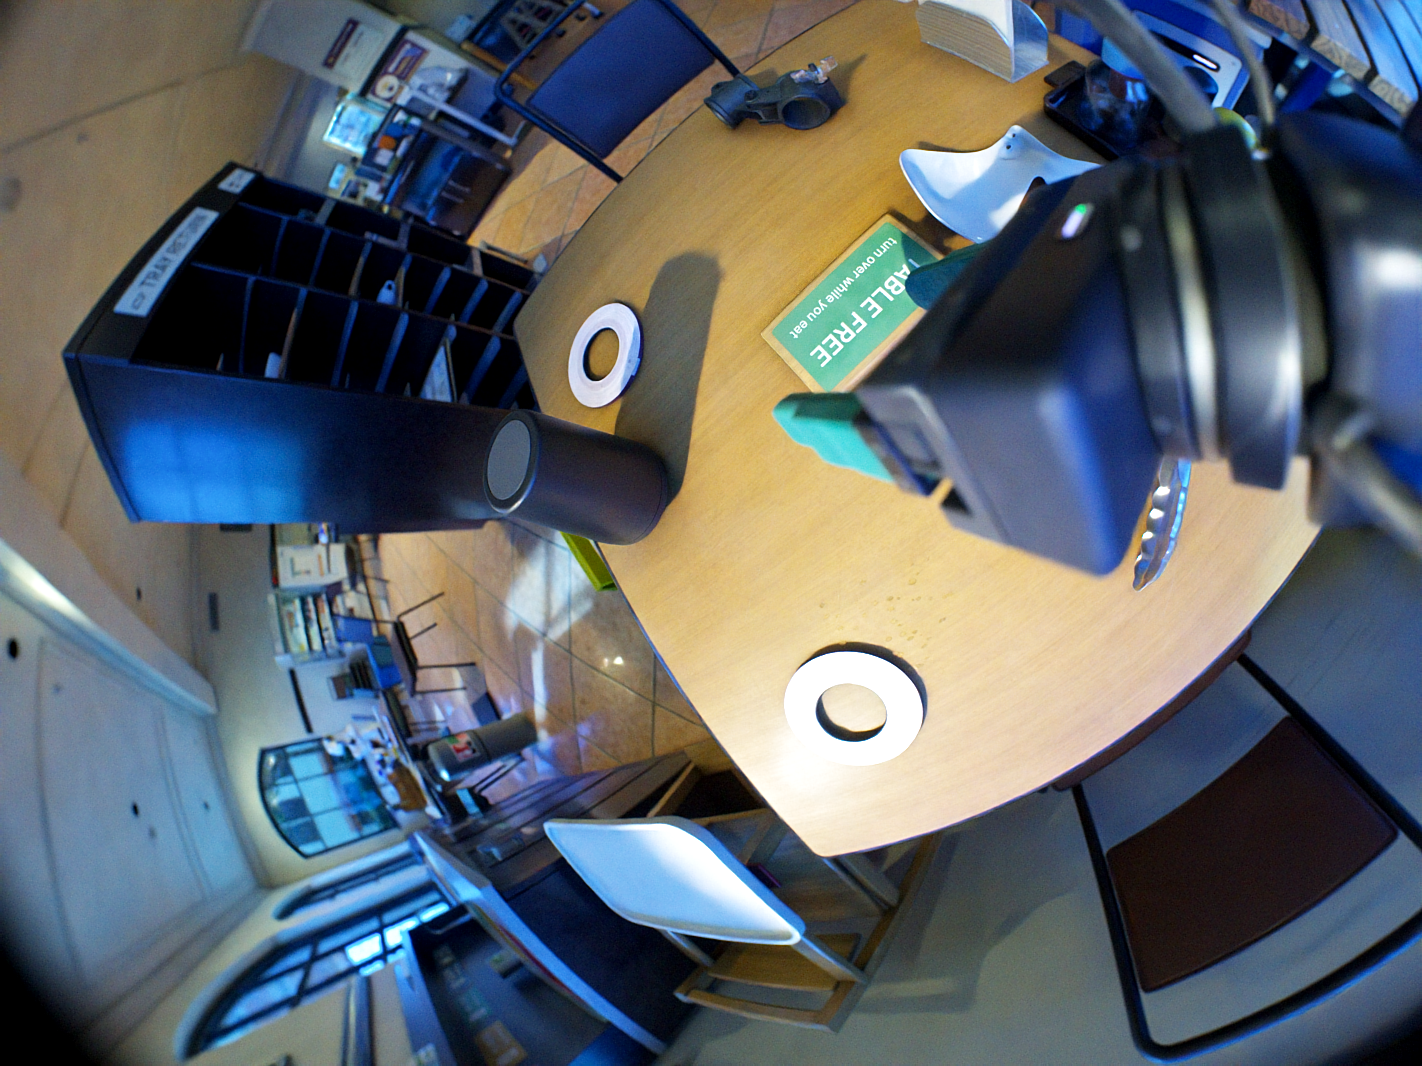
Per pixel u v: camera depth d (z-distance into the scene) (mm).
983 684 225
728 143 340
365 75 1249
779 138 315
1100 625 193
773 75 324
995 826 563
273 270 441
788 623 288
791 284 302
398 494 791
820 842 258
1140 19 117
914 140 261
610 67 469
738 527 309
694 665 321
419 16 1628
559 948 265
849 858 428
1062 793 516
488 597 1735
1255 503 138
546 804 936
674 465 337
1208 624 149
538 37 357
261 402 326
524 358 451
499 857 478
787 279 303
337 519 658
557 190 1705
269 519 453
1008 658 220
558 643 1459
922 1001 175
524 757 1667
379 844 1599
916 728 235
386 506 782
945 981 201
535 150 1955
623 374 361
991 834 545
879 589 262
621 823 358
